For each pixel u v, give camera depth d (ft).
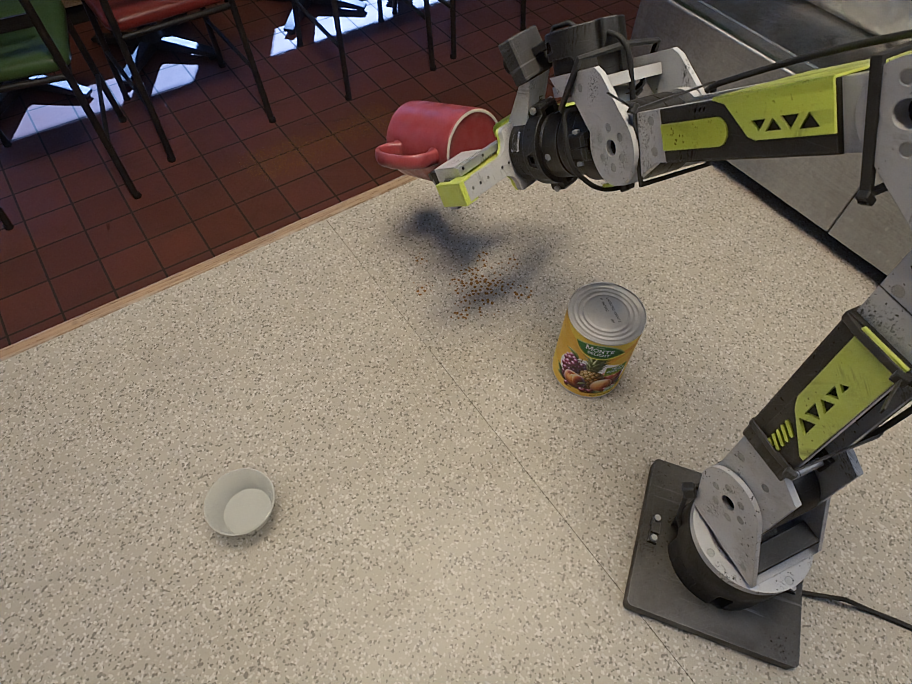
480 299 2.339
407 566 1.769
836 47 1.094
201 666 1.610
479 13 9.234
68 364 2.124
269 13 9.067
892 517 1.893
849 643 1.685
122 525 1.814
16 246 6.320
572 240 2.530
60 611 1.676
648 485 1.895
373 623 1.681
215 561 1.762
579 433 2.027
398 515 1.854
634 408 2.087
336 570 1.757
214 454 1.949
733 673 1.635
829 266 2.487
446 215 2.593
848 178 2.298
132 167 7.058
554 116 1.667
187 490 1.880
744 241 2.554
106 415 2.017
